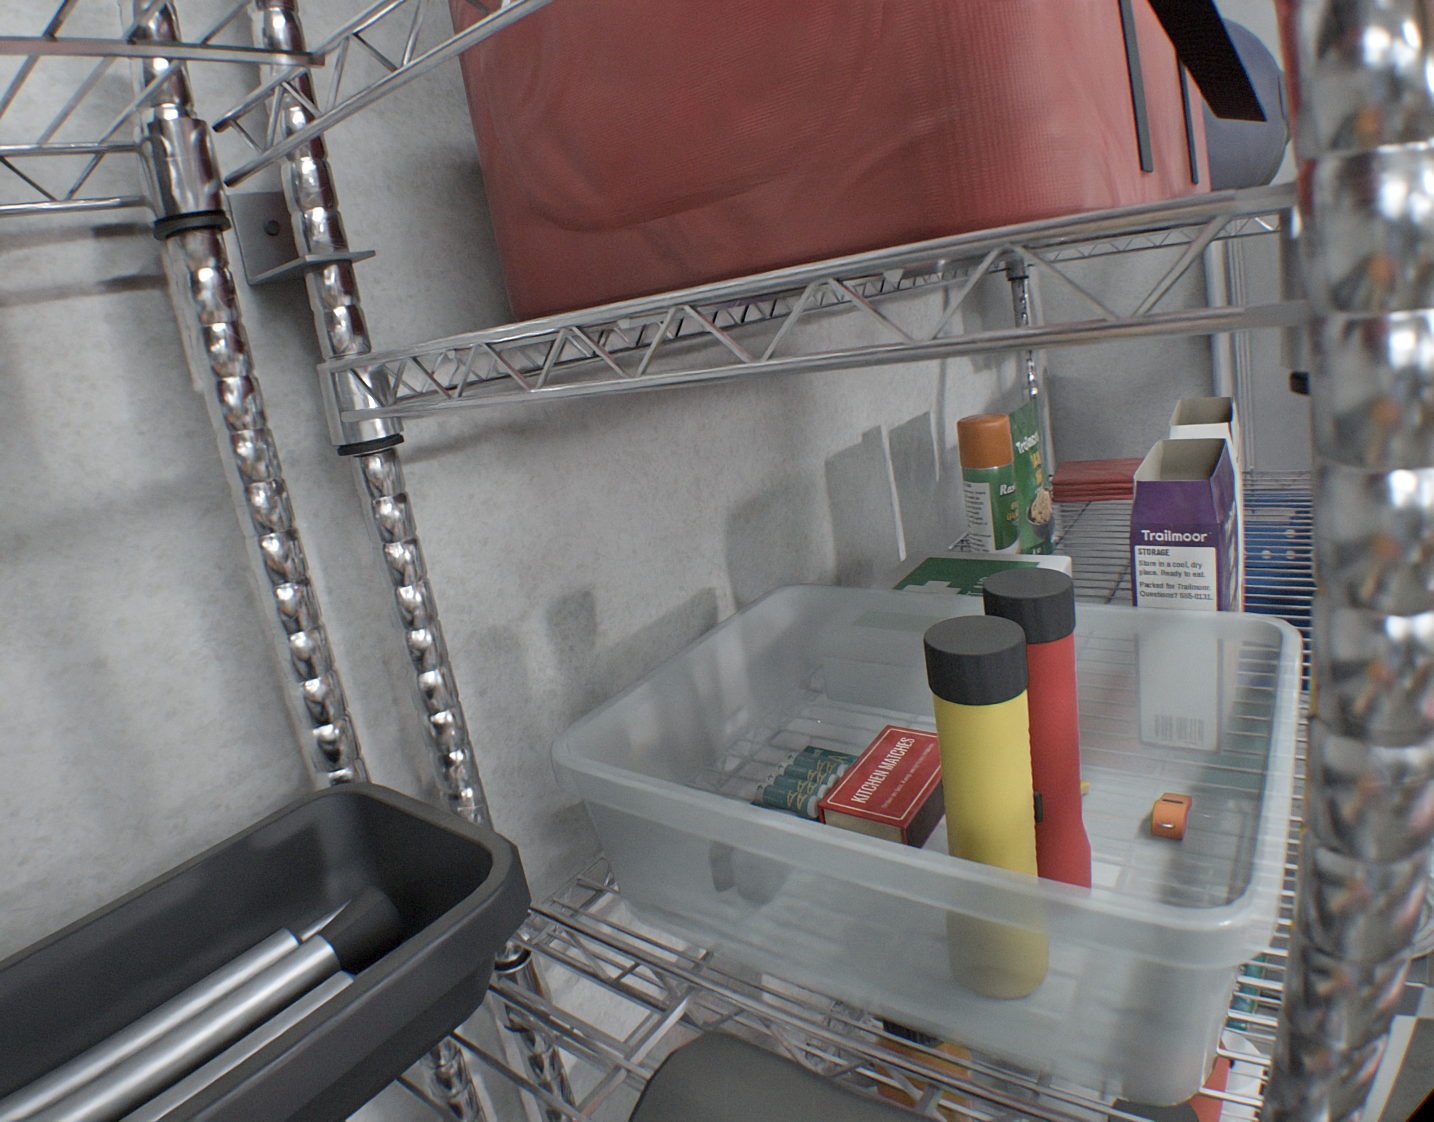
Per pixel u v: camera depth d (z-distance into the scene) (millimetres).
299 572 399
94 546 383
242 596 440
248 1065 227
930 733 611
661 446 711
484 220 568
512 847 324
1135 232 504
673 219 319
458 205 551
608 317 291
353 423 422
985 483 908
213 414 378
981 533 925
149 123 346
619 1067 282
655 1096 208
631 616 679
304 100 318
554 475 615
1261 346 1384
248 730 440
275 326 455
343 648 485
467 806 474
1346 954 142
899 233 267
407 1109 504
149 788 398
